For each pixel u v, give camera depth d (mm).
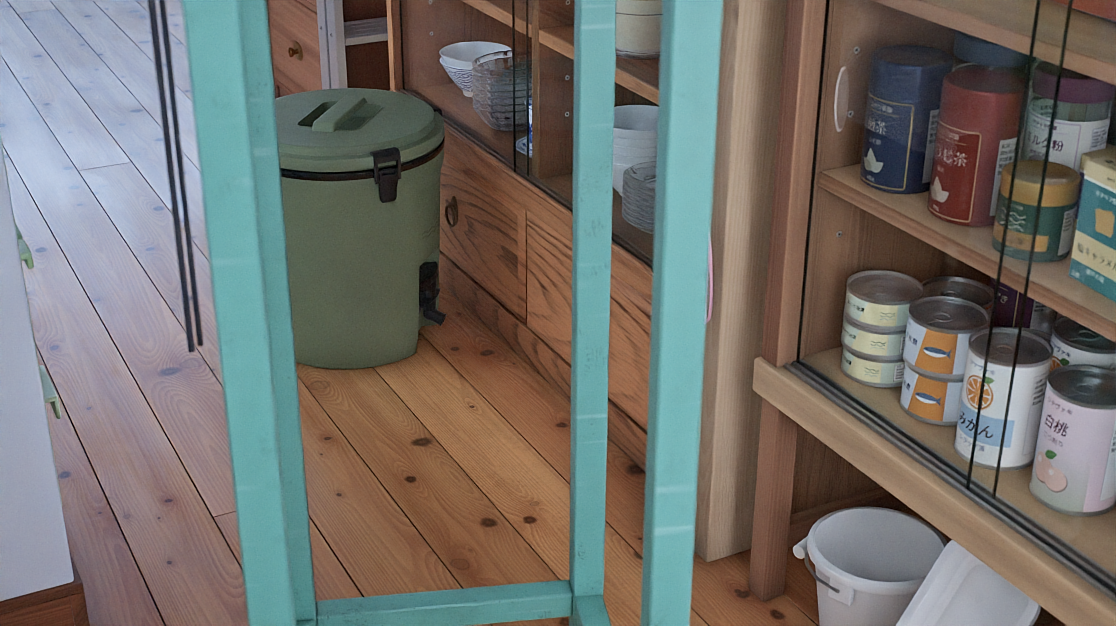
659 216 881
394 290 2147
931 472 1370
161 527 1813
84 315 2344
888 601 1522
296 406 1233
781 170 1471
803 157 1457
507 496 1879
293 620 959
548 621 1650
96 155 3012
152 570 1733
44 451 1464
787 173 1463
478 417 2059
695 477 949
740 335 1633
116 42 3771
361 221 2074
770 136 1543
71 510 1846
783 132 1455
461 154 2254
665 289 887
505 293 2213
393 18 2409
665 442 934
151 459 1955
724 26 1490
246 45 1097
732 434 1686
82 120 3212
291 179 2042
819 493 1795
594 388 1268
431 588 1704
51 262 2529
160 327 2307
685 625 999
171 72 939
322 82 2882
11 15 4010
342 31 2761
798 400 1516
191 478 1915
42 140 3093
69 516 1834
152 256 2554
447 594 1360
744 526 1755
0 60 3623
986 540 1297
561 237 2016
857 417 1457
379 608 1341
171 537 1794
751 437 1703
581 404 1273
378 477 1918
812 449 1759
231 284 844
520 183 2086
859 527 1636
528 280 2130
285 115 2149
